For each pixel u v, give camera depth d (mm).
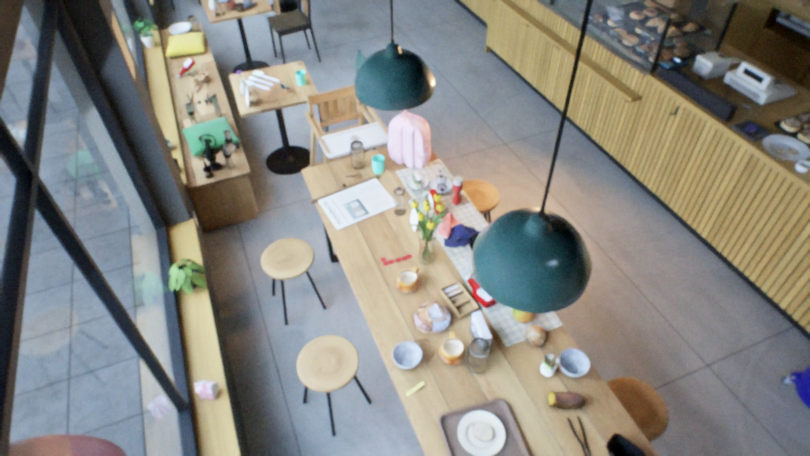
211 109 4498
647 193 4284
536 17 4897
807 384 2927
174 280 2968
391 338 2531
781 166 3068
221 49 6197
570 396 2241
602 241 3934
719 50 4028
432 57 5926
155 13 6197
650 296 3575
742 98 3567
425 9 6801
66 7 2439
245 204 4081
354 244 2962
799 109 3461
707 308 3495
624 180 4402
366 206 3161
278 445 2940
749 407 3015
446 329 2558
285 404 3108
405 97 2397
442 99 5326
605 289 3627
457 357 2379
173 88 4754
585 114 4641
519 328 2549
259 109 3954
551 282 1585
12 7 1223
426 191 3180
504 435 2168
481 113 5136
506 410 2253
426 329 2525
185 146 4143
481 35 6262
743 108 3485
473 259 1737
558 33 4668
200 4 7077
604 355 3275
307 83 4193
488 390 2332
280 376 3236
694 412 3005
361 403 3100
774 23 5050
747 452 2841
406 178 3342
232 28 6574
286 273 3206
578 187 4357
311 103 3843
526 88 5427
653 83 3788
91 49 2595
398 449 2908
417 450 2901
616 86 4061
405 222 3071
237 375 3248
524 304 1618
